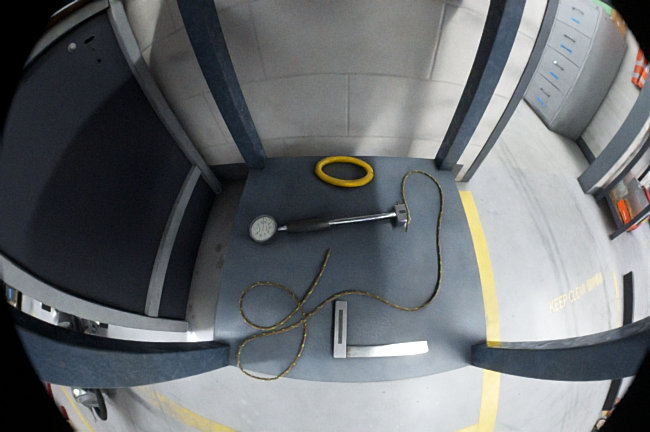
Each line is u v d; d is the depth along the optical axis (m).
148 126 0.358
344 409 0.366
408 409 0.350
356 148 0.619
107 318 0.195
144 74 0.279
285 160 0.508
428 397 0.363
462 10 0.227
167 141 0.442
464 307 0.309
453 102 0.439
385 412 0.353
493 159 0.797
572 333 0.329
